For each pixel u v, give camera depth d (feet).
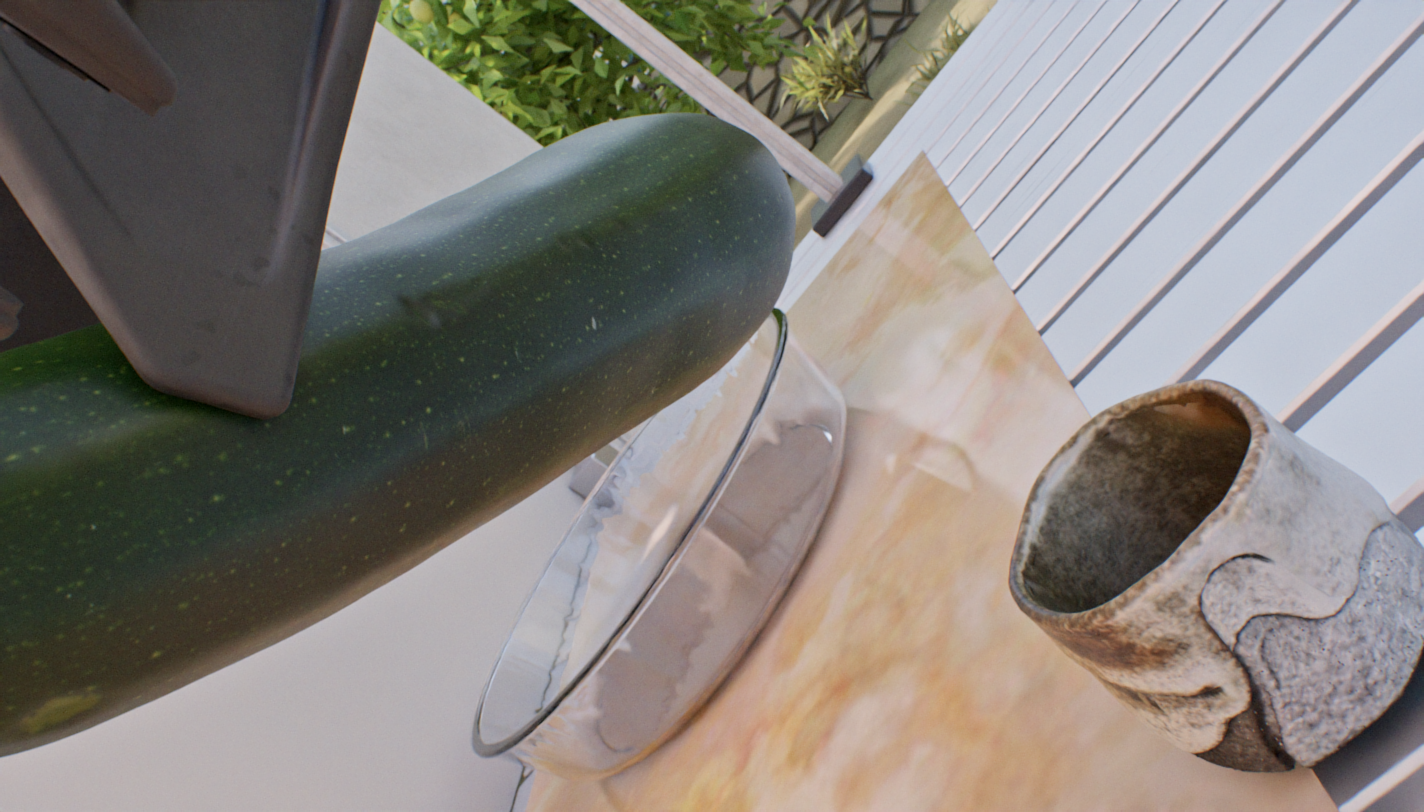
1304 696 0.632
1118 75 1.727
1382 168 0.997
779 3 15.416
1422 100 1.008
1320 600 0.617
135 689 0.326
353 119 5.231
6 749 0.311
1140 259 1.288
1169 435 0.754
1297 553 0.616
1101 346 1.248
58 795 1.583
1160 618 0.624
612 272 0.520
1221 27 1.499
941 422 1.485
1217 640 0.624
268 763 1.843
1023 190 1.777
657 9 13.699
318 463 0.361
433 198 5.105
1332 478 0.654
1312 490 0.634
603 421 0.519
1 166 0.328
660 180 0.594
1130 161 1.495
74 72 0.238
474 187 0.560
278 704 1.946
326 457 0.364
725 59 15.303
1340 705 0.633
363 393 0.382
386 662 2.188
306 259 0.363
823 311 2.387
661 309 0.545
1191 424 0.739
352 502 0.372
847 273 2.411
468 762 2.125
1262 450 0.623
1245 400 0.663
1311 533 0.623
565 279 0.490
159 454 0.323
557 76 13.832
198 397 0.332
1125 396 1.132
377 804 1.919
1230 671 0.630
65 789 1.596
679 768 1.525
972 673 1.057
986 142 2.153
